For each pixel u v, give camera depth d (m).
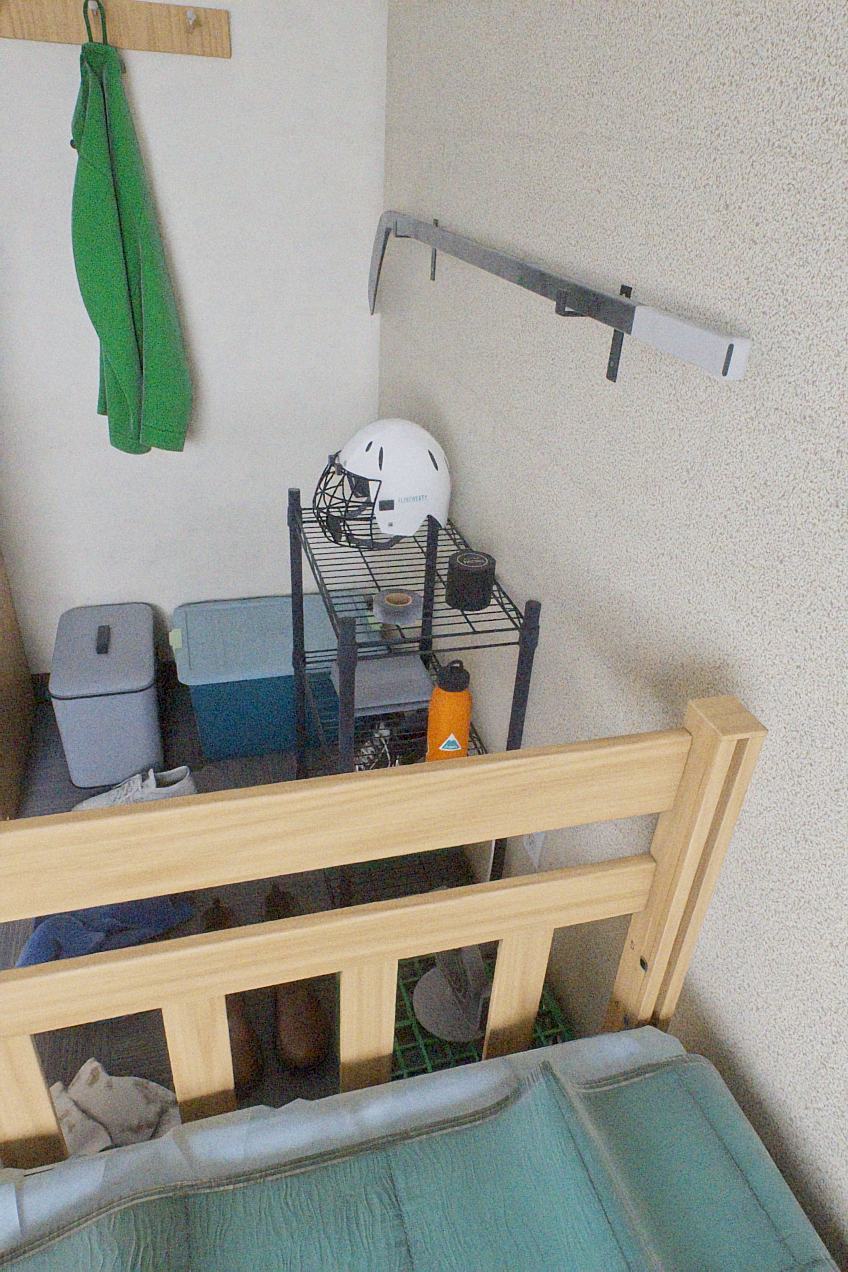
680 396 0.916
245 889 1.895
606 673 1.146
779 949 0.847
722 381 0.846
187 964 0.731
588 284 0.989
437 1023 1.301
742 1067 0.931
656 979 0.888
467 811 0.727
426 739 1.620
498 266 1.211
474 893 0.795
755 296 0.786
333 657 2.177
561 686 1.294
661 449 0.962
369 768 1.797
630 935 0.917
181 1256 0.671
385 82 1.889
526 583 1.387
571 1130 0.730
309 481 2.325
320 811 0.681
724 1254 0.708
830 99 0.680
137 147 1.746
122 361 1.854
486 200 1.392
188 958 0.728
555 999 1.449
